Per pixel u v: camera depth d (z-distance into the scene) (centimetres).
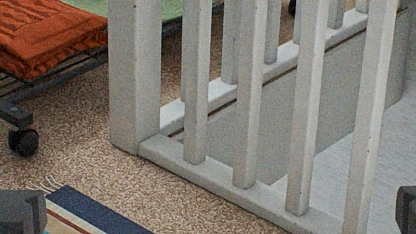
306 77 164.1
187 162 190.6
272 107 225.6
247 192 183.0
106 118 208.8
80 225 176.6
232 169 189.2
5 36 203.8
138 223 178.6
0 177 189.2
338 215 304.1
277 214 178.1
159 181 190.0
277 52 225.9
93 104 213.4
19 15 211.2
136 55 186.4
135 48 185.6
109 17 186.8
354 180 165.5
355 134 161.8
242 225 179.2
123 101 193.0
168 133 203.3
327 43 238.2
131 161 195.4
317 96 167.0
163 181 190.0
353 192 166.6
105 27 222.3
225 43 213.4
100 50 234.6
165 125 201.9
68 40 206.2
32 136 193.6
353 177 165.4
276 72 225.8
